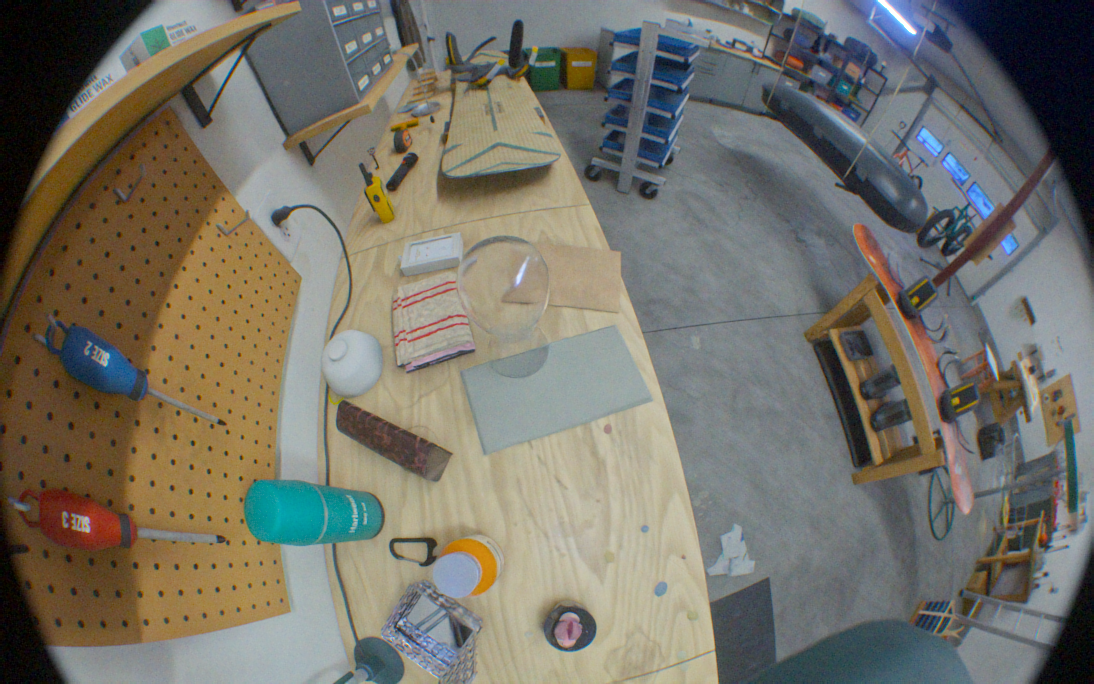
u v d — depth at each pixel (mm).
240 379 284
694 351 1501
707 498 1275
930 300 670
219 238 229
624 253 1704
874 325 1588
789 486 1272
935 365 772
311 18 145
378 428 388
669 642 360
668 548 408
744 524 1229
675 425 1384
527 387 484
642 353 503
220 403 245
